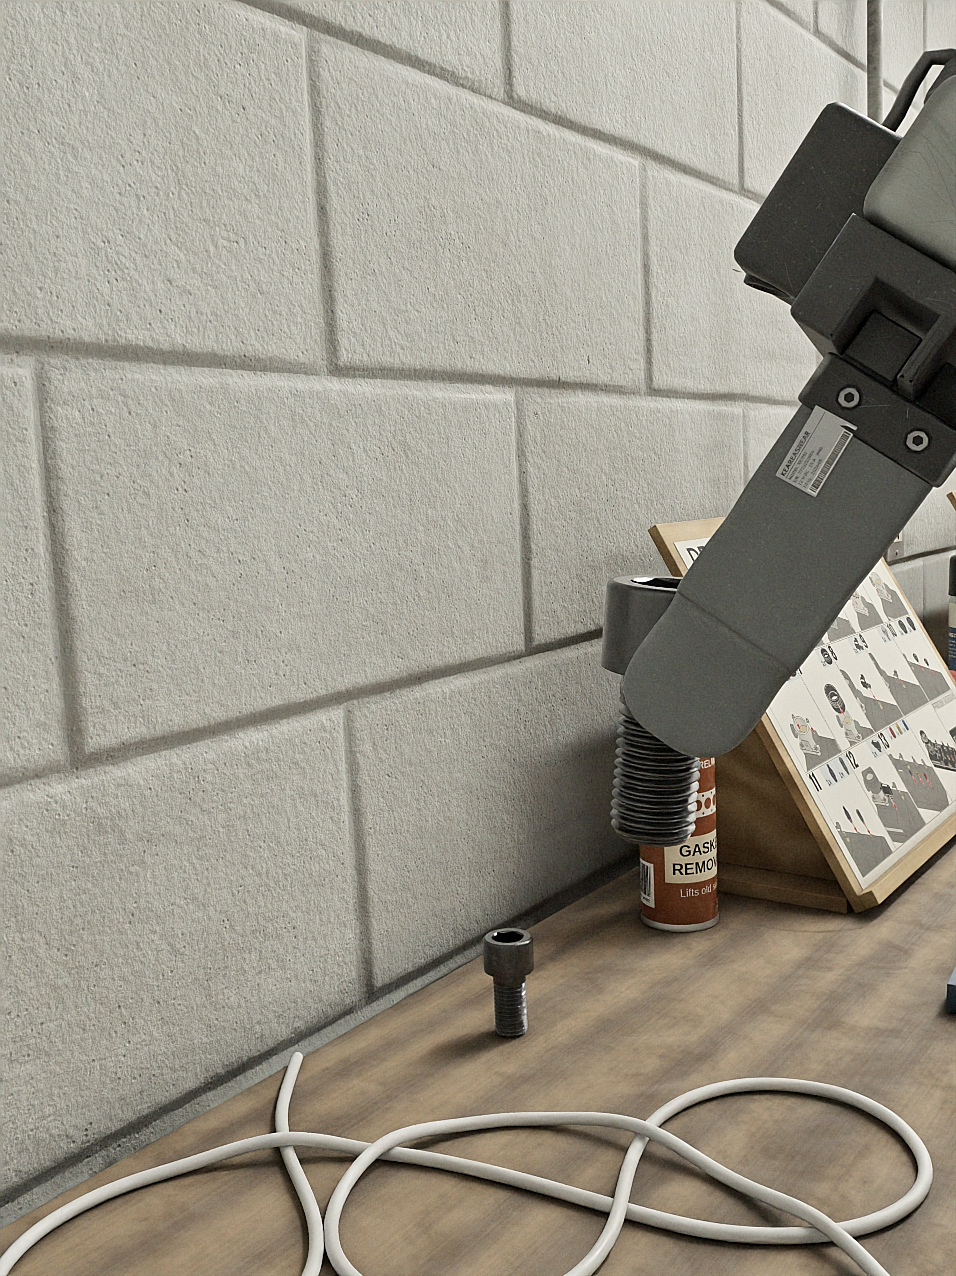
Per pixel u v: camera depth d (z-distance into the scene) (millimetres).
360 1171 575
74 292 595
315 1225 536
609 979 801
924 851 980
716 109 1150
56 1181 609
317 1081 680
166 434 643
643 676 254
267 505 703
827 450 233
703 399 1157
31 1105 593
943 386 238
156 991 652
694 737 252
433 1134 610
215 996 686
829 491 234
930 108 206
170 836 656
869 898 887
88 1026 618
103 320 609
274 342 703
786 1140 599
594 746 1012
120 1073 635
